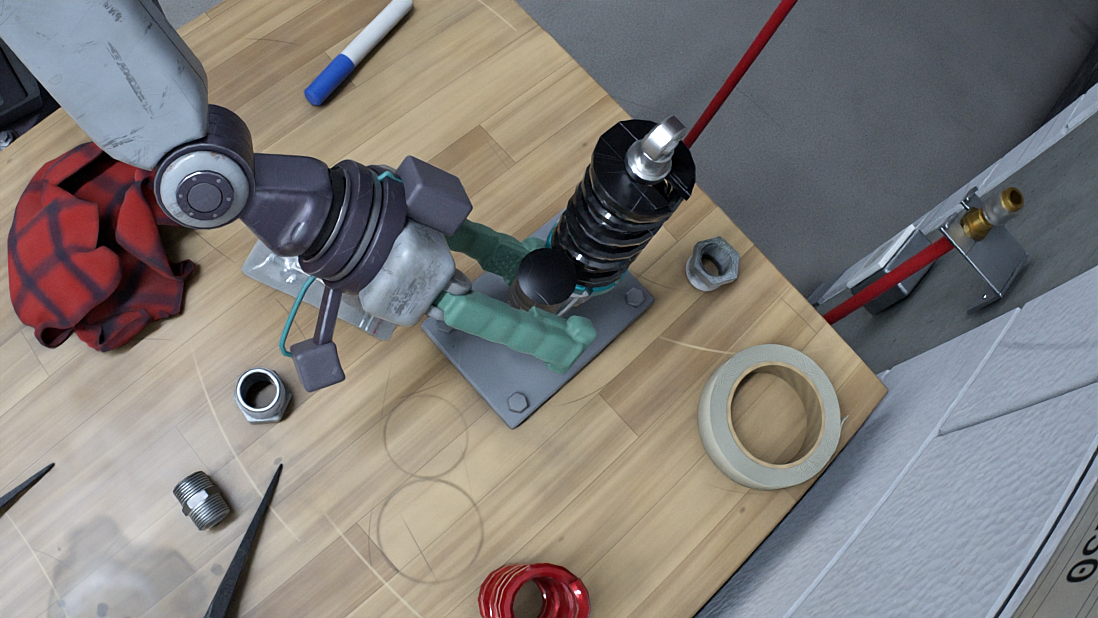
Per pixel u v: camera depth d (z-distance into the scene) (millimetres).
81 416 544
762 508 612
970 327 697
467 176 671
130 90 343
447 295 445
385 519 562
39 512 511
